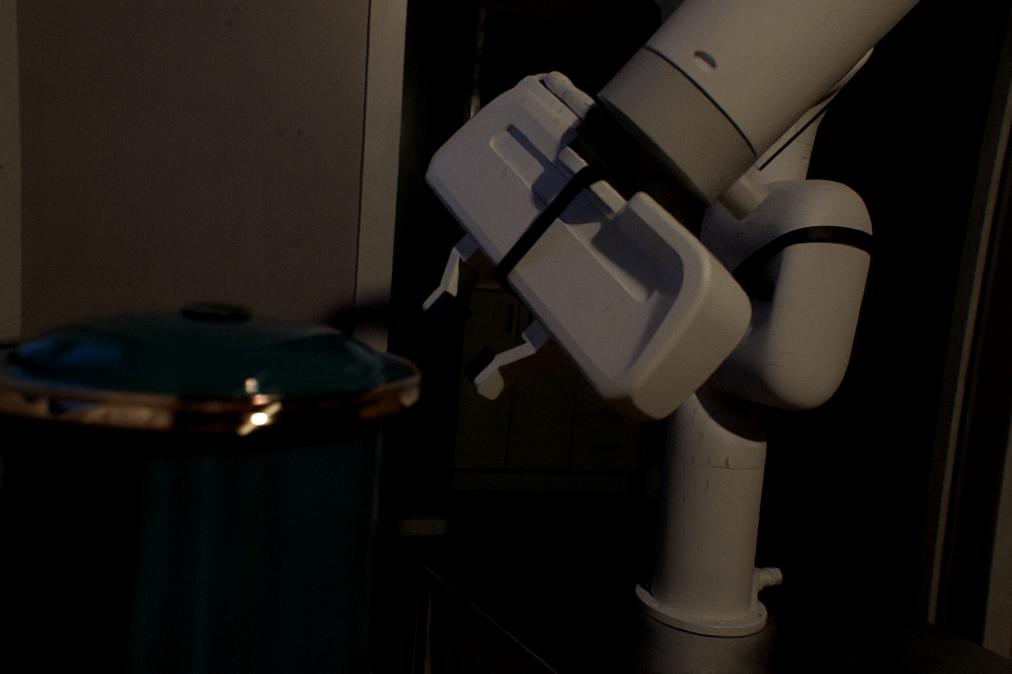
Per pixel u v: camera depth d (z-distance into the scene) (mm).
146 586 212
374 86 1128
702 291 355
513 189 444
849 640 865
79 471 210
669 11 478
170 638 214
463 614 881
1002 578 1438
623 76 404
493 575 937
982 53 2904
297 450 220
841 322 770
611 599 902
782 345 756
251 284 1135
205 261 1120
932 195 3053
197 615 215
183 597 213
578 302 395
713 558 847
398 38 1127
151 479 209
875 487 3243
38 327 1090
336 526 233
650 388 368
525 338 415
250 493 215
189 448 209
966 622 1478
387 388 230
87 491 210
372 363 247
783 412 3824
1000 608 1444
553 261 412
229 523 214
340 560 236
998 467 1424
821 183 767
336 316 1164
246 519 216
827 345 765
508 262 425
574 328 391
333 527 232
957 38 3011
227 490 213
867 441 3293
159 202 1100
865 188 3388
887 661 830
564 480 3646
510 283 424
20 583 220
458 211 461
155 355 214
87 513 211
